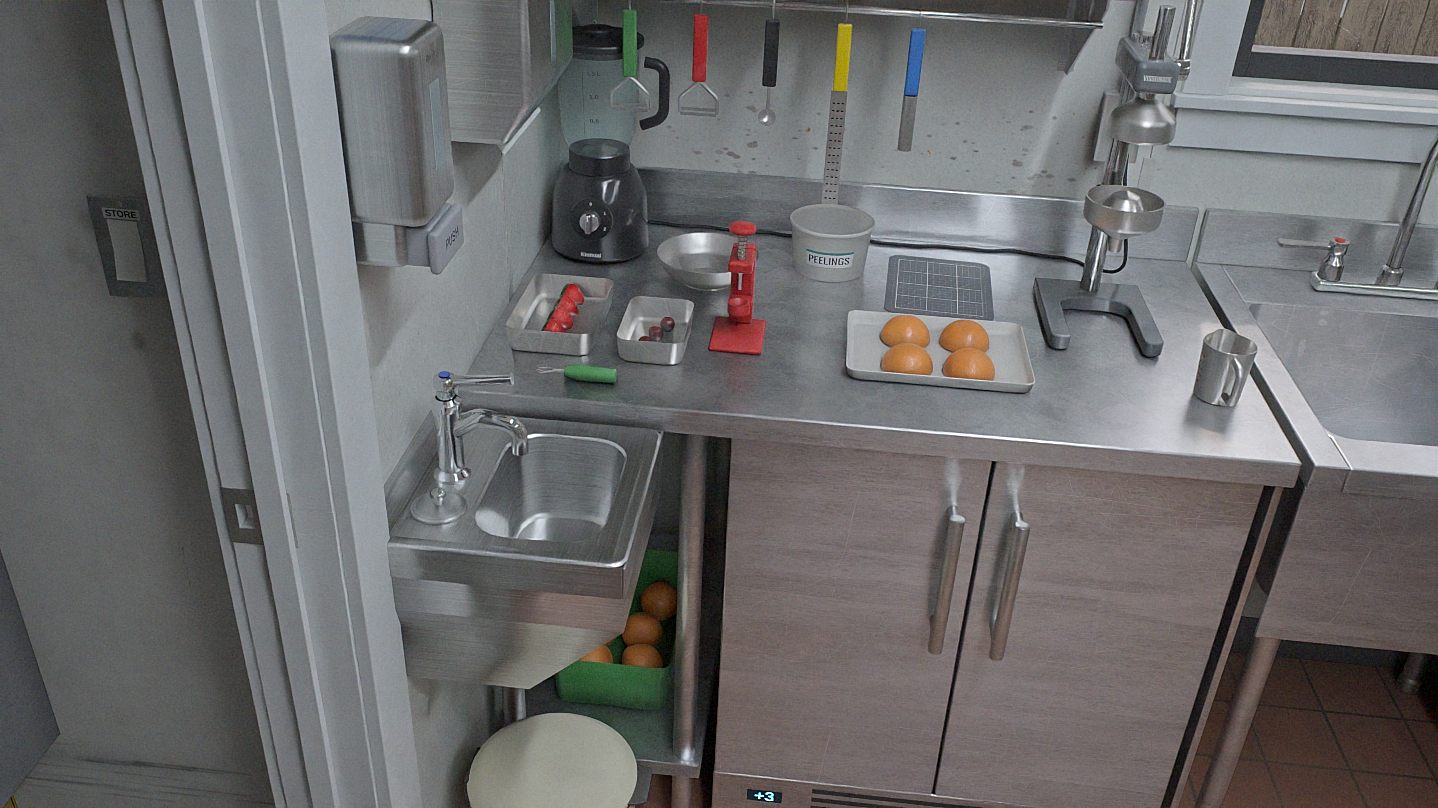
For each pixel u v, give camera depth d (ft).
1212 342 5.708
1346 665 8.531
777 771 6.648
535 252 6.889
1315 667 8.500
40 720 5.273
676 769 6.651
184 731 5.337
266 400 3.974
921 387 5.682
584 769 5.771
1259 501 5.585
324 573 4.360
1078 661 6.045
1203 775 7.586
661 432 5.424
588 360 5.780
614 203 6.579
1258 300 6.698
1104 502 5.564
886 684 6.252
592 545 4.674
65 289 4.258
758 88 6.946
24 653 5.121
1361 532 5.385
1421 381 6.810
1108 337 6.222
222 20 3.380
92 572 4.919
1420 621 5.590
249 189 3.631
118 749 5.442
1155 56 5.534
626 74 6.210
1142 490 5.511
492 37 4.778
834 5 5.963
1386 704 8.206
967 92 6.834
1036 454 5.342
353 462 4.207
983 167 7.040
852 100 6.924
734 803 6.832
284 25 3.394
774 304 6.401
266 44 3.416
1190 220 7.004
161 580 4.902
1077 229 7.101
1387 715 8.114
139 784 5.547
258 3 3.354
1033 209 7.068
